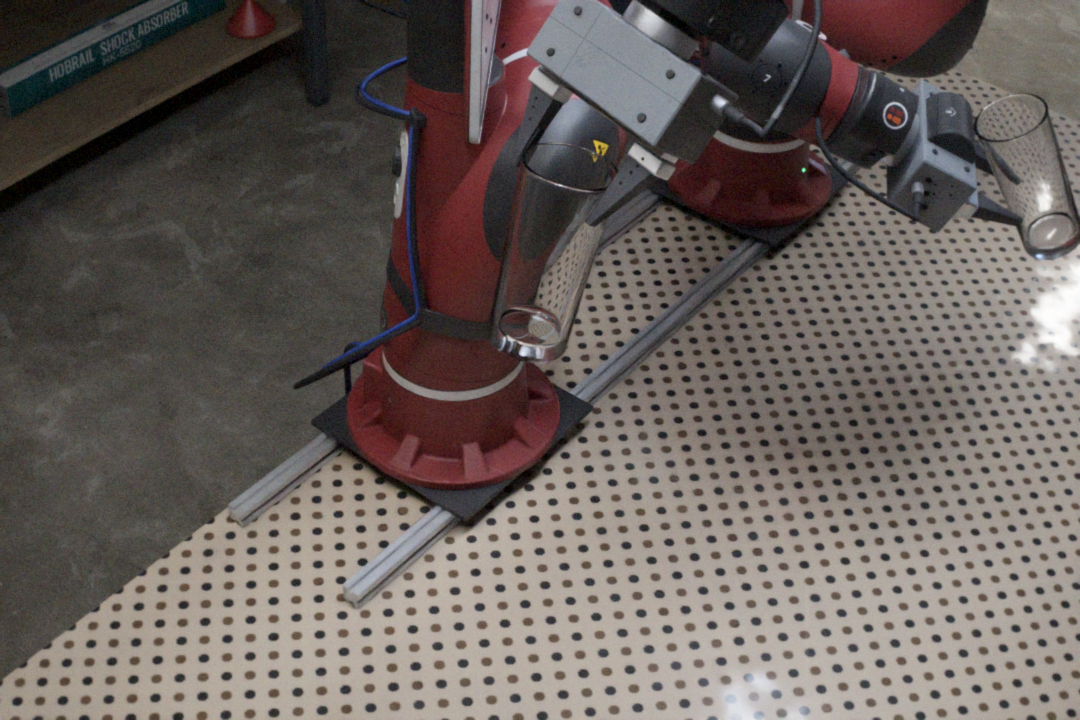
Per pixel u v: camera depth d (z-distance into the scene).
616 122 0.959
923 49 1.402
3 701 1.150
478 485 1.336
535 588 1.283
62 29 3.133
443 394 1.304
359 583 1.255
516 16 1.261
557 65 0.963
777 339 1.563
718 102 0.929
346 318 2.739
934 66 1.424
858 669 1.226
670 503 1.370
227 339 2.677
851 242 1.709
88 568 2.234
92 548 2.267
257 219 2.970
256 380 2.594
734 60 1.194
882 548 1.336
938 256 1.697
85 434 2.465
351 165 3.136
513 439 1.373
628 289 1.618
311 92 3.300
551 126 1.153
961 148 1.214
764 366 1.528
